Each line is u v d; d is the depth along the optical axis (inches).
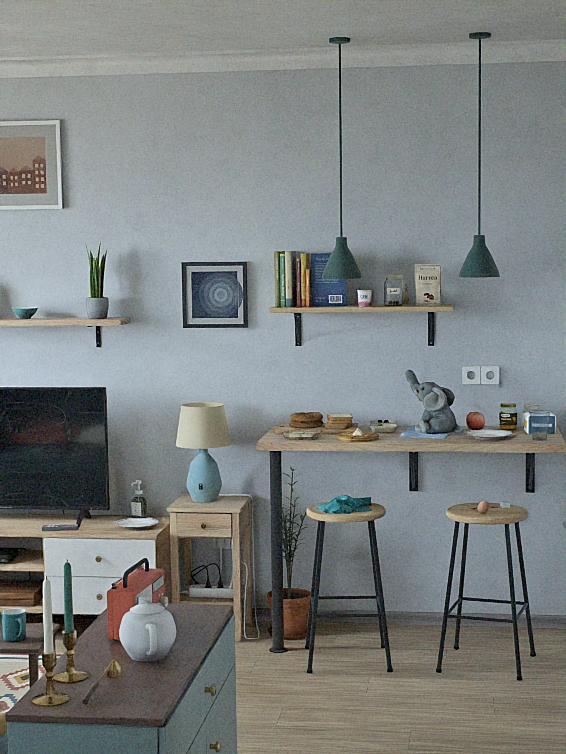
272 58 239.21
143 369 249.61
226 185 243.94
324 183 241.58
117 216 247.18
